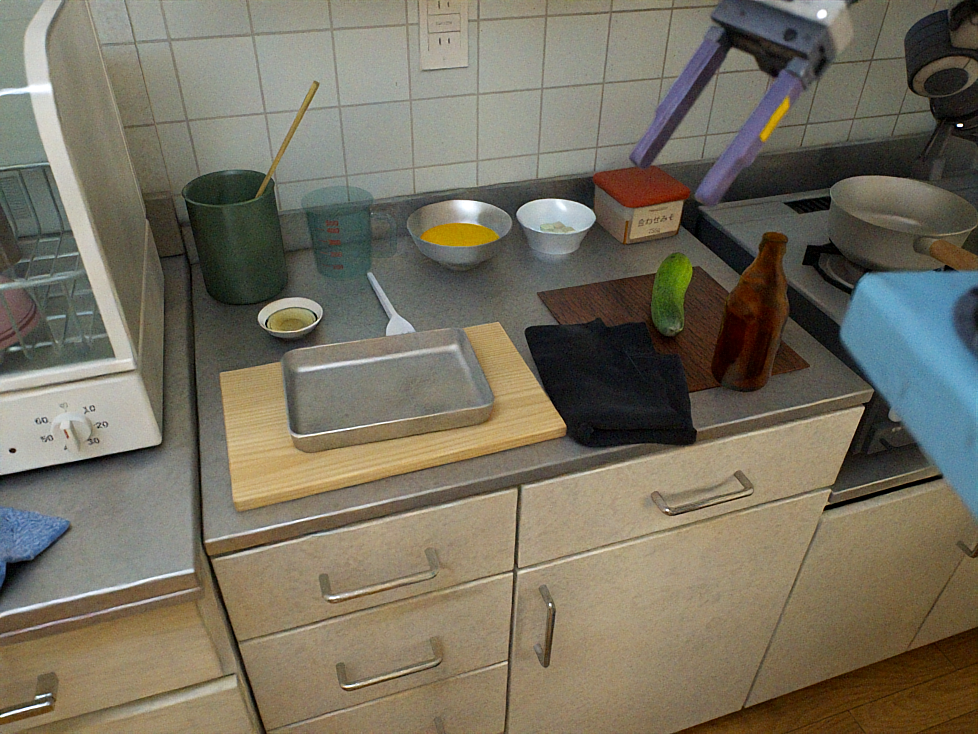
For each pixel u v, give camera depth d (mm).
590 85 1142
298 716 891
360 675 883
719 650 1143
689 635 1085
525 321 982
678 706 1213
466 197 1166
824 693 1428
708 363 908
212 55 955
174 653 718
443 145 1122
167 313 949
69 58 634
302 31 972
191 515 684
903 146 1389
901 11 1240
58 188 576
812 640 1231
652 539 912
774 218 1224
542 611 927
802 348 942
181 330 919
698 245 1158
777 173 1332
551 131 1165
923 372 367
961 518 1148
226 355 913
